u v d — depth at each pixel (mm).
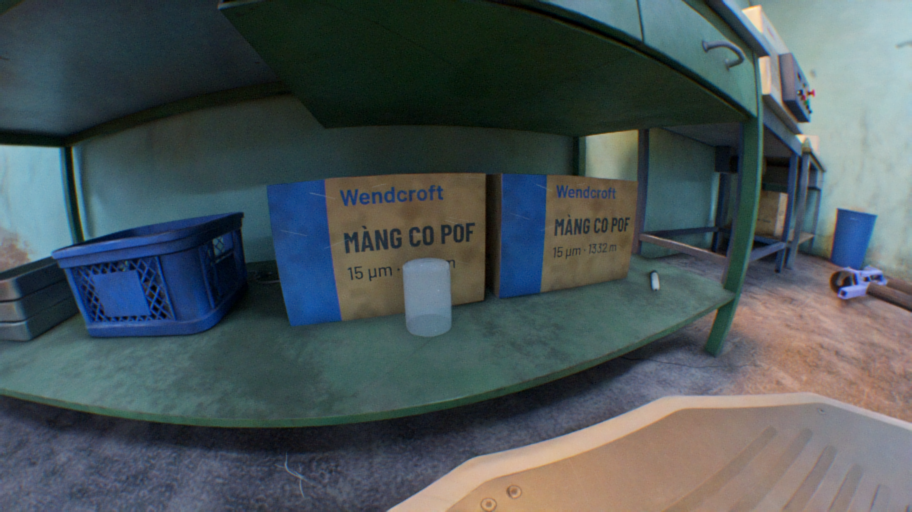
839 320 453
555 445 141
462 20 234
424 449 388
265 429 389
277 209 377
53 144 379
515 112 652
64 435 189
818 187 1047
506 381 306
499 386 298
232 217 485
